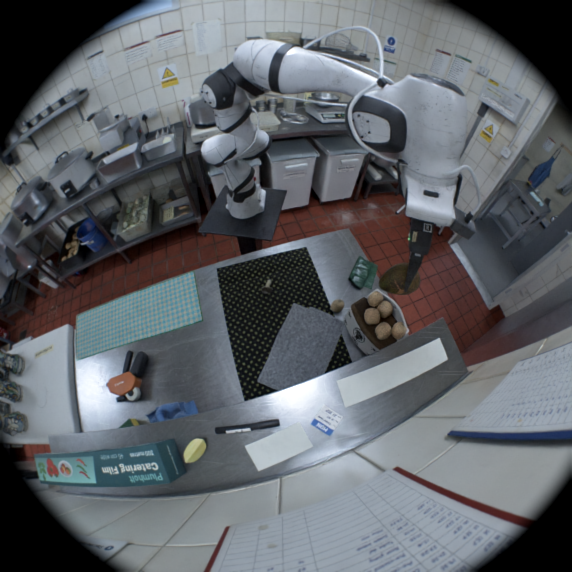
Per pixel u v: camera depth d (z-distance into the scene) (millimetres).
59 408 531
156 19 538
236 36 901
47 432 461
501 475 95
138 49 683
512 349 967
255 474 359
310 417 422
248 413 418
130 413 586
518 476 79
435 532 75
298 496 242
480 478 110
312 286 841
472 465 136
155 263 1854
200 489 329
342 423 417
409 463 219
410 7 715
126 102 1008
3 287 1070
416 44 1100
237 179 789
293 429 408
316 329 750
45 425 473
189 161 1754
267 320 774
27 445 825
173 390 646
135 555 90
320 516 157
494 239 2329
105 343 685
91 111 886
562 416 83
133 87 933
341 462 330
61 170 825
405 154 246
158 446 305
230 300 799
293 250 909
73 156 870
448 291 1887
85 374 616
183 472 331
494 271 2063
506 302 1585
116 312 747
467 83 1029
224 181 1524
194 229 2042
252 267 864
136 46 653
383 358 483
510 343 981
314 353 709
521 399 164
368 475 238
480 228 2386
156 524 175
